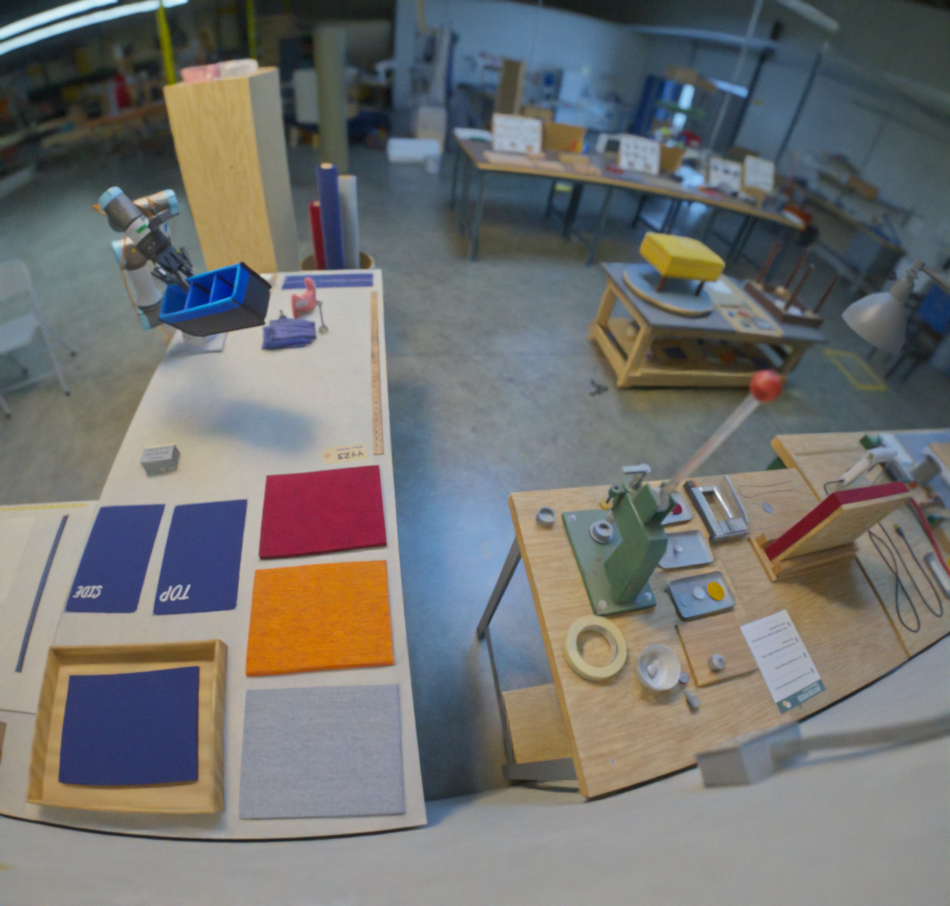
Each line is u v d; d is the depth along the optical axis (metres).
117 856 0.383
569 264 3.893
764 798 0.302
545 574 0.832
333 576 0.908
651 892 0.190
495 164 3.036
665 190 3.322
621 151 3.564
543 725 1.226
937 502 1.125
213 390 1.257
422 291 3.244
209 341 1.387
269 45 8.615
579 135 3.544
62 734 0.604
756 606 0.820
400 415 2.339
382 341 1.492
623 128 11.135
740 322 2.406
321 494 1.039
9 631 0.714
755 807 0.286
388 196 4.710
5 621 0.725
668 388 2.778
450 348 2.786
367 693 0.767
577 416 2.485
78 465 1.892
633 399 2.652
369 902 0.264
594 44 9.159
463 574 1.777
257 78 1.279
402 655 0.830
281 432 1.174
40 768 0.553
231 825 0.592
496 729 1.401
